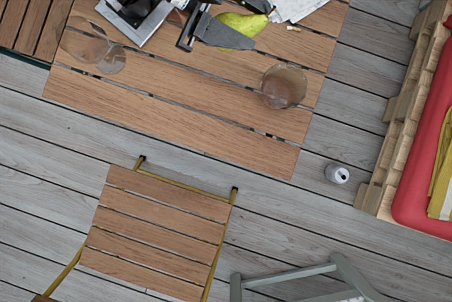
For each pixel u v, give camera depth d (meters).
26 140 1.606
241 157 0.896
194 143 0.896
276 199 1.606
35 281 1.606
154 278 1.146
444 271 1.606
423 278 1.606
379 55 1.608
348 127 1.606
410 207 1.198
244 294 1.606
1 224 1.606
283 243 1.606
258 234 1.606
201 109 0.896
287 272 1.521
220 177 1.606
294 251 1.606
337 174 1.459
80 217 1.606
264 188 1.606
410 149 1.298
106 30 0.896
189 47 0.537
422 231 1.239
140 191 1.146
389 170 1.347
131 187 1.146
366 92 1.606
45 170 1.606
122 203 1.146
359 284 1.253
